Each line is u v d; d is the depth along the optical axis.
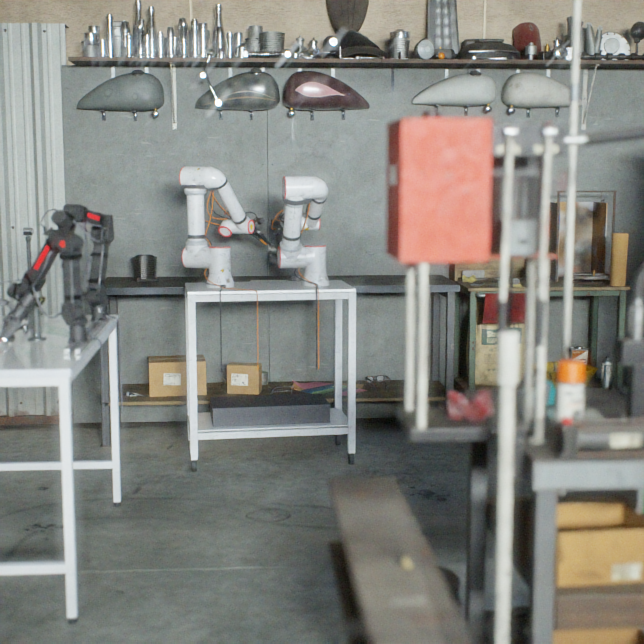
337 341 6.108
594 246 6.721
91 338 4.067
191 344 5.561
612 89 6.662
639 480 2.545
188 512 5.002
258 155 6.569
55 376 3.647
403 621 1.689
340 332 6.103
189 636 3.678
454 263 6.567
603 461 2.531
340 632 3.708
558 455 2.570
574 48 3.216
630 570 2.674
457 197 2.490
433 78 6.577
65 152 6.488
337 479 2.459
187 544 4.576
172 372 6.294
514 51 6.427
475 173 2.485
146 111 6.487
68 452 3.697
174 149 6.530
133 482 5.481
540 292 2.532
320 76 6.391
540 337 2.540
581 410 2.741
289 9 6.658
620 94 6.670
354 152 6.607
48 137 6.527
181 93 6.486
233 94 6.362
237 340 6.720
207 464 5.813
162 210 6.576
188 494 5.278
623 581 2.676
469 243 2.507
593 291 6.243
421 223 2.493
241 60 6.250
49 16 6.565
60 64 6.472
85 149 6.493
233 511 5.016
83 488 5.379
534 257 2.624
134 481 5.499
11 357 3.876
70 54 6.616
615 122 6.692
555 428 2.606
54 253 4.075
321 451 6.078
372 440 6.324
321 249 5.776
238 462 5.852
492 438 2.588
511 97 6.494
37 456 5.979
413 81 6.571
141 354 6.691
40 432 6.522
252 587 4.106
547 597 2.582
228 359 6.733
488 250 2.513
